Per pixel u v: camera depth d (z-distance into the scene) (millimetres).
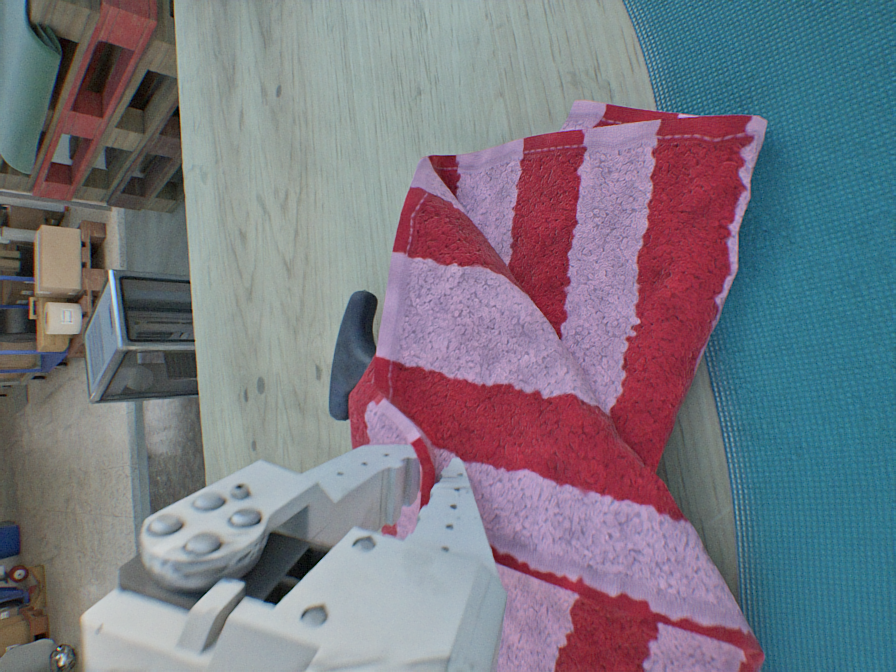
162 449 2692
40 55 1436
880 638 132
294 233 342
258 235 378
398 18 272
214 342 430
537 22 211
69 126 1861
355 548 104
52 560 4956
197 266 458
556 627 178
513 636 191
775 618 150
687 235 157
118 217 3357
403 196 267
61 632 4674
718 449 162
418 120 260
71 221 4405
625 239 169
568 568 148
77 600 4178
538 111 210
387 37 278
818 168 144
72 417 4291
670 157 159
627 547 145
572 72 200
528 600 184
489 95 228
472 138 235
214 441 429
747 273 156
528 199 192
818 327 144
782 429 149
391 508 157
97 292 3492
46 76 1496
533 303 177
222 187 423
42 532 5353
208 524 101
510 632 192
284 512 110
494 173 209
